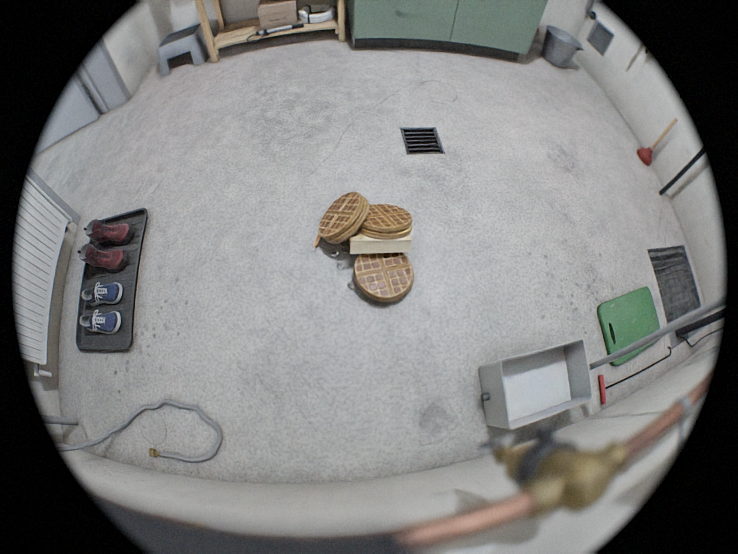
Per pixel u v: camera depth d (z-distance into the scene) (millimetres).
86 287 925
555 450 271
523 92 1406
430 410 859
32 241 633
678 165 1111
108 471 569
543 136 1280
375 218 964
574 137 1308
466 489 561
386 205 1048
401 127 1230
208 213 1057
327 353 908
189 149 1171
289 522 470
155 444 760
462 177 1148
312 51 1449
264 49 1470
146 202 1073
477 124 1266
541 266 1032
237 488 685
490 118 1290
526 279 1012
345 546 87
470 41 1376
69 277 939
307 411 846
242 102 1278
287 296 963
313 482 769
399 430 836
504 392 725
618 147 1337
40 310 666
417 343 928
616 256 1069
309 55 1431
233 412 829
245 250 1011
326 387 873
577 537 224
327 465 791
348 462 797
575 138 1306
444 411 858
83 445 566
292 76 1352
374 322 946
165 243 1010
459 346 928
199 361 875
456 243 1047
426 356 915
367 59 1421
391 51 1465
